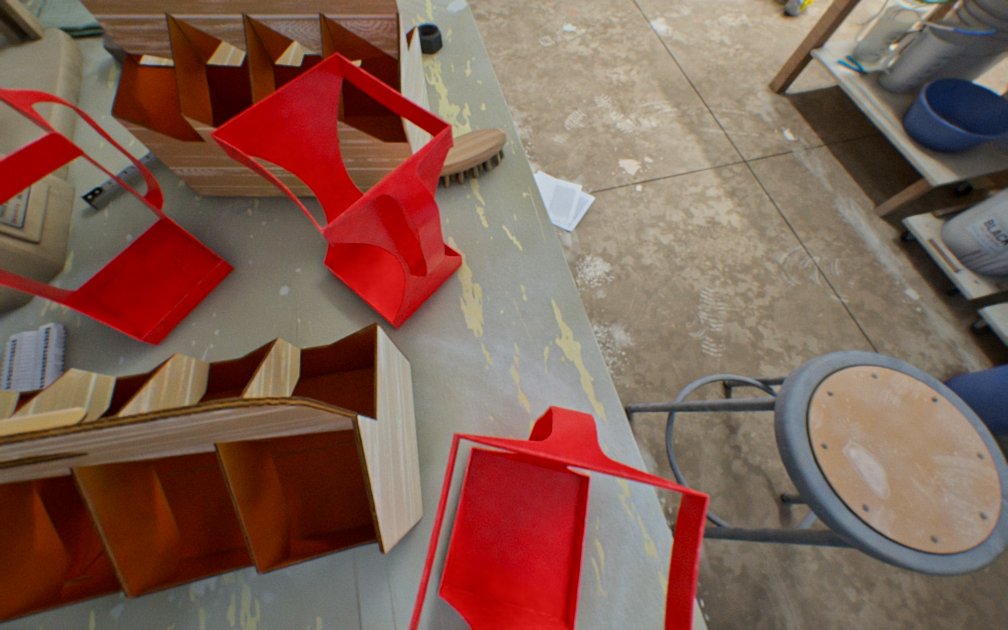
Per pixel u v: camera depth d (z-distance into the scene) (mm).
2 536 189
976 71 1483
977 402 1128
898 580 1022
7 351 344
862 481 588
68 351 354
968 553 552
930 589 1014
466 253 394
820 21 1543
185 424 121
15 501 196
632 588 276
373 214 217
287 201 423
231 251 397
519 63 1906
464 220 411
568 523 291
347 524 292
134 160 299
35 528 203
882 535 564
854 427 621
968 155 1353
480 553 283
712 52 1930
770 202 1541
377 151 359
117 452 150
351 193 337
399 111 247
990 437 617
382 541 184
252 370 293
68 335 360
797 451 611
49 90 469
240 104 460
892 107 1455
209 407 112
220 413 114
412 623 127
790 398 648
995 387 1089
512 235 403
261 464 203
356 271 384
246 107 464
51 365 338
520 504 297
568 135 1701
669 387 1238
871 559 1042
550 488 301
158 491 210
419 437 320
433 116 226
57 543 212
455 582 276
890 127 1412
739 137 1689
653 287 1388
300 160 277
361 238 222
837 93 1800
